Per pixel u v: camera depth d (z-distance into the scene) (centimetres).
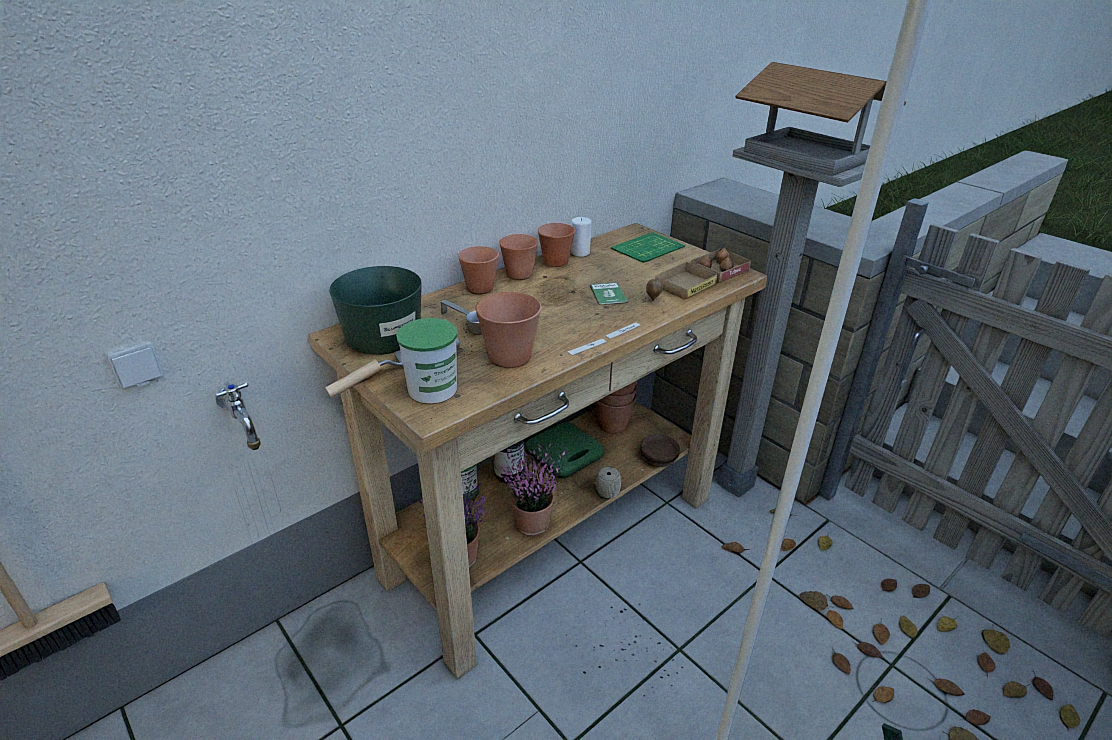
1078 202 313.6
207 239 139.0
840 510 233.2
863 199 12.1
